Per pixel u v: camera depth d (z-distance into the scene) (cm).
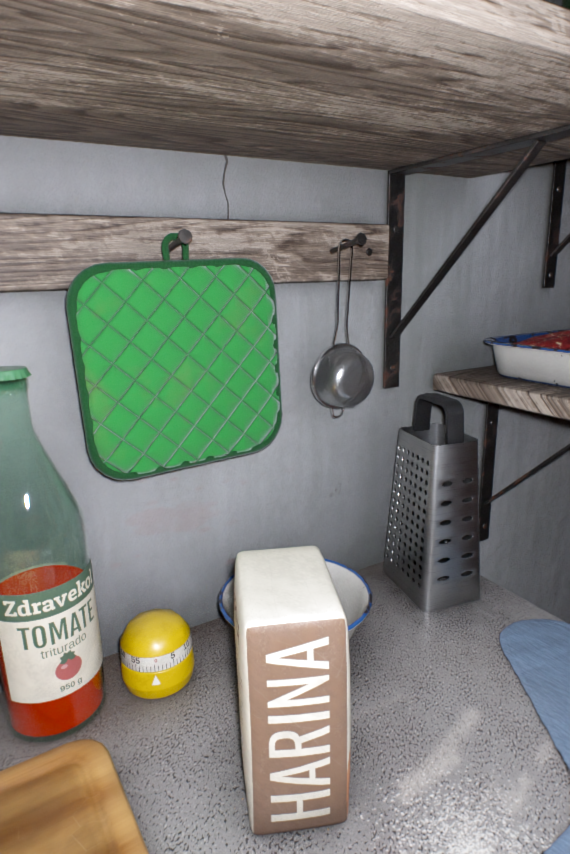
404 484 64.6
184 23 24.7
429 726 46.3
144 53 27.9
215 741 45.3
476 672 52.4
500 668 52.8
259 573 39.0
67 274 45.9
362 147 50.0
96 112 37.6
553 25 28.2
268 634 33.5
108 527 54.5
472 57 29.4
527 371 64.1
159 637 49.3
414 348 69.7
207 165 51.8
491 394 64.1
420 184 64.7
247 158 53.6
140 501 55.6
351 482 69.2
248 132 43.9
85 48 27.1
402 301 67.1
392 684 51.1
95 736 46.0
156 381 48.4
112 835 35.7
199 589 61.3
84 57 28.2
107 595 55.9
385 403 69.2
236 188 53.7
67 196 46.5
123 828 35.9
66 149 45.7
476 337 74.9
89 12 23.4
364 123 42.0
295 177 56.5
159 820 38.7
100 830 36.0
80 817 36.7
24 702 44.1
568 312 83.9
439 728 46.0
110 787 38.9
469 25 25.8
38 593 41.9
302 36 26.3
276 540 65.2
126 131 42.7
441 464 59.0
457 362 74.1
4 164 43.7
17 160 44.1
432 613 61.6
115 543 55.2
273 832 37.2
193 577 60.6
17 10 23.1
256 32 25.8
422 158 55.4
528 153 47.4
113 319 45.5
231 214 54.0
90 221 45.9
